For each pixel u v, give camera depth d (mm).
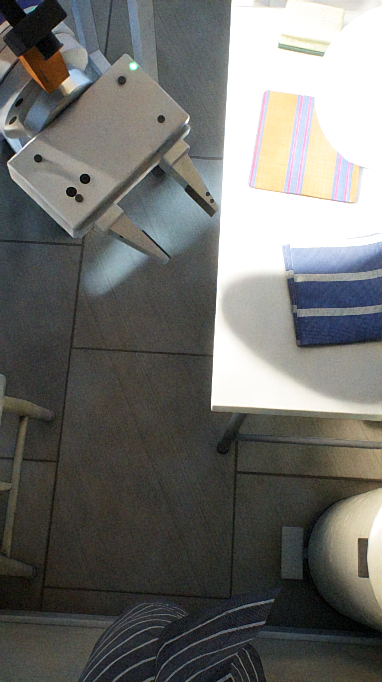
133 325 1814
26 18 427
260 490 1686
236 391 860
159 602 730
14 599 1608
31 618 1484
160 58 2072
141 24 1368
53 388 1762
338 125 825
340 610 1479
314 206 939
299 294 892
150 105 535
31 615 1506
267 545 1647
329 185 945
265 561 1635
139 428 1731
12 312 1824
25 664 1017
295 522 1663
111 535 1653
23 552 1640
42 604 1606
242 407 856
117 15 2120
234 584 1619
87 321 1817
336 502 1643
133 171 530
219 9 2128
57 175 518
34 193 523
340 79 798
